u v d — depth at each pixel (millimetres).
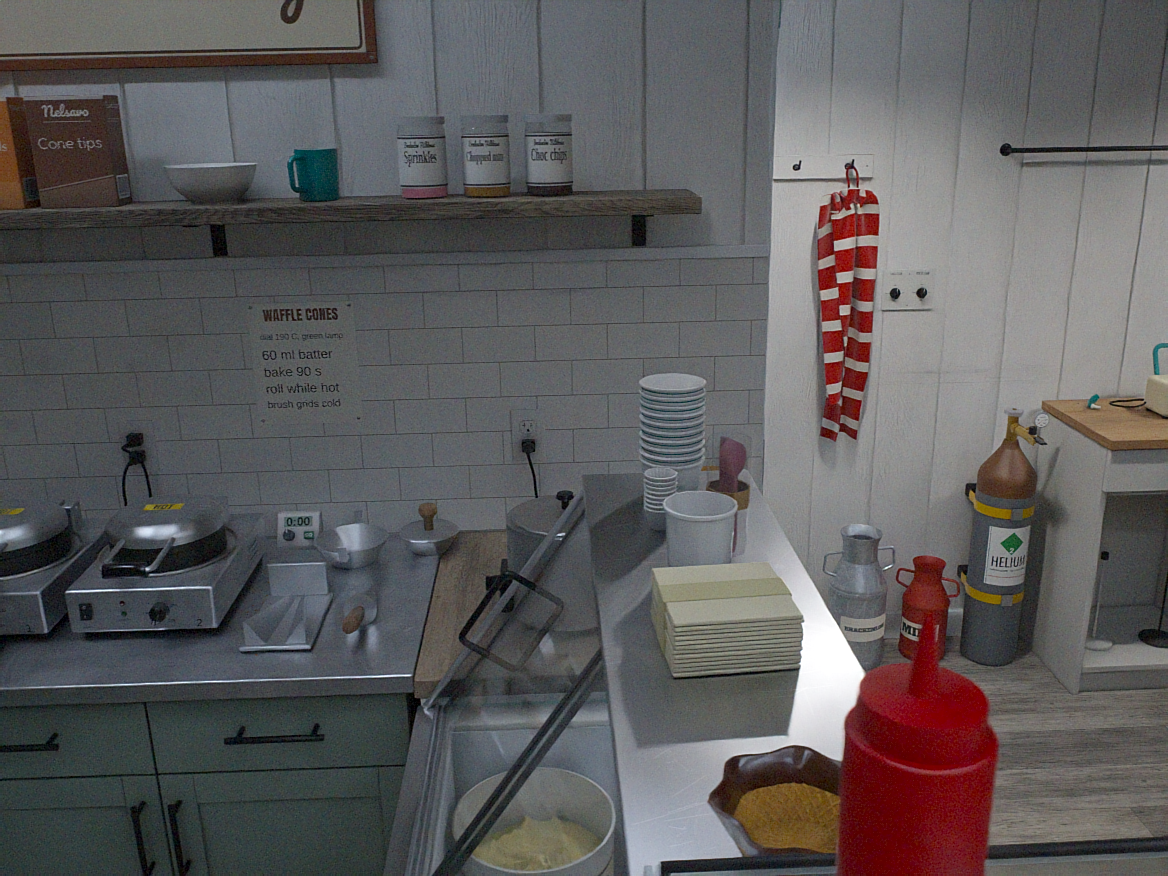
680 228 2124
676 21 2005
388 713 1793
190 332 2139
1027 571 3565
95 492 2234
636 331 2175
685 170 2090
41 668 1750
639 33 2008
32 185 1955
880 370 3376
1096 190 3228
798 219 3219
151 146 2035
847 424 3393
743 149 2088
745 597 1050
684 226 2123
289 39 1973
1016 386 3410
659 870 552
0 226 1874
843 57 3081
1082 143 3183
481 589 2014
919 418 3430
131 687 1698
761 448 2264
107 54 1968
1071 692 3282
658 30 2008
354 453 2231
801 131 3140
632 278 2142
